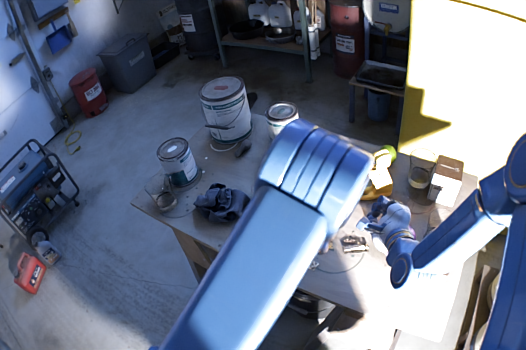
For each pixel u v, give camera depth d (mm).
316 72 2897
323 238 290
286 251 282
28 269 1634
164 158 1017
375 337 820
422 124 1369
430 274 511
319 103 2559
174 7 3599
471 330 1107
